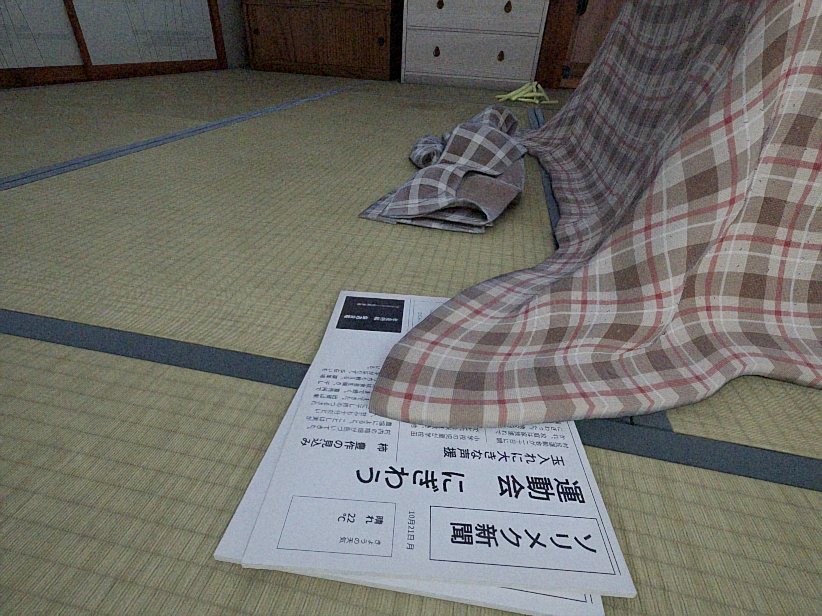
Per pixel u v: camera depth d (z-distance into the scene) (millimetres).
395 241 576
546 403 292
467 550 224
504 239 602
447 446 280
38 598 205
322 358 348
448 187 631
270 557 216
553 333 365
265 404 315
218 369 344
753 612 216
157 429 291
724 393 353
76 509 242
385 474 259
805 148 373
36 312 397
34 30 1560
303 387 325
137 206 631
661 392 327
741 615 215
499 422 285
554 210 717
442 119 1447
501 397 297
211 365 347
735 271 399
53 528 232
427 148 856
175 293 437
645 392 327
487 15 2208
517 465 270
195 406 310
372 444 278
